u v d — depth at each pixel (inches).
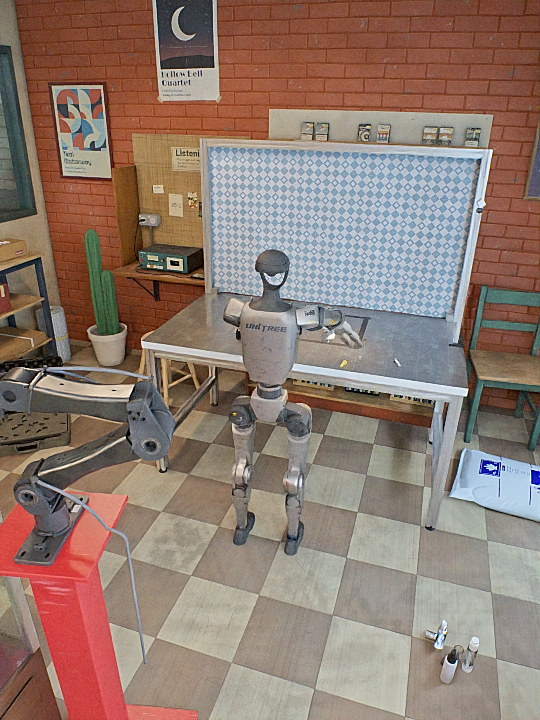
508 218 114.73
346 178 101.74
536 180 109.71
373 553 88.06
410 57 107.67
